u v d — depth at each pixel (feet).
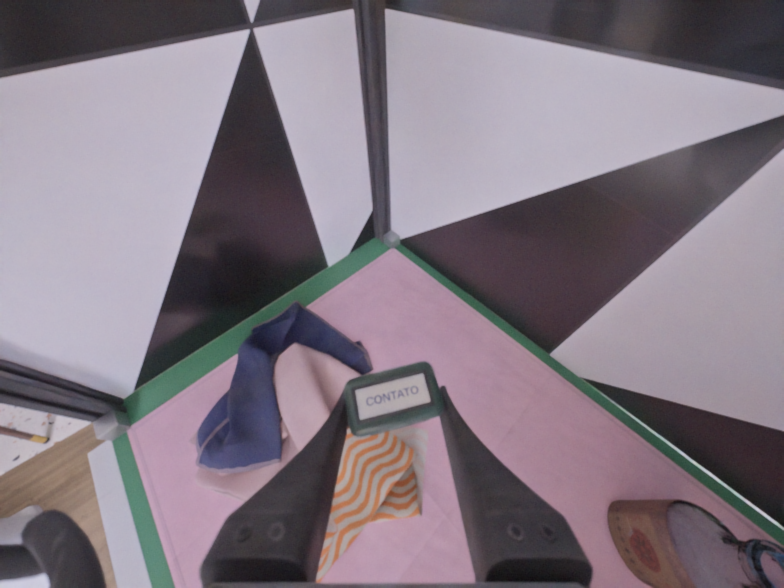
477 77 1.009
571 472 1.237
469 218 1.433
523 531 0.270
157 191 1.038
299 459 0.350
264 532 0.268
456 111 1.147
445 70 1.083
